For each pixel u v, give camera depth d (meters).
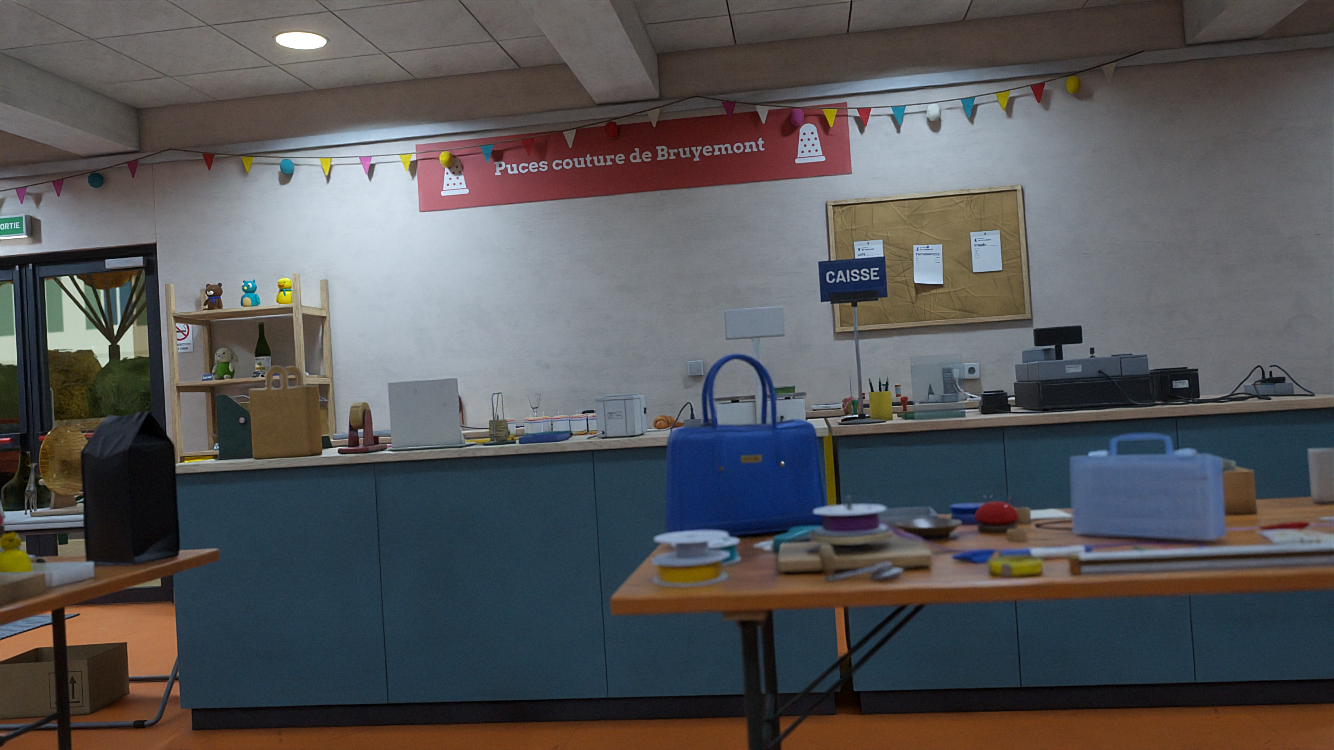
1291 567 1.310
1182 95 5.217
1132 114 5.246
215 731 3.419
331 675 3.362
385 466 3.349
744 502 1.857
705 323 5.513
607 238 5.588
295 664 3.379
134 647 4.805
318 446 3.465
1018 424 3.075
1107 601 3.054
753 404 3.412
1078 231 5.272
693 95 5.539
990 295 5.310
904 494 3.135
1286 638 2.989
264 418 3.425
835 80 5.442
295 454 3.408
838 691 3.152
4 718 3.726
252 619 3.400
